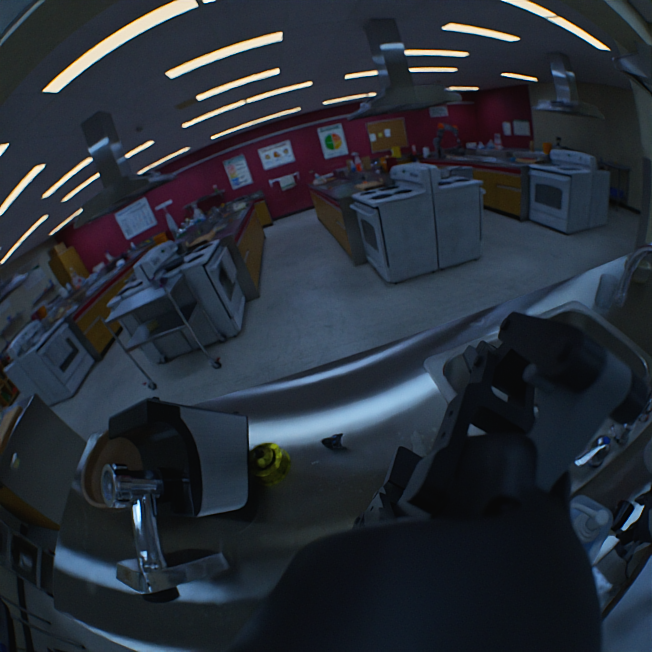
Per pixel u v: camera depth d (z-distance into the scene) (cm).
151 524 32.2
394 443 54.1
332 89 412.0
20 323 433.8
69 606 24.3
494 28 141.4
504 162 330.4
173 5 60.4
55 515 101.1
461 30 165.0
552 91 349.8
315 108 569.1
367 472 50.5
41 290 525.0
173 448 41.0
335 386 71.4
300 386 74.6
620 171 302.2
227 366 246.9
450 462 6.6
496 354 9.8
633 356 48.7
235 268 309.3
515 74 332.2
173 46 110.8
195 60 150.7
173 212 673.2
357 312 262.5
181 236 326.6
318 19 137.3
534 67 256.7
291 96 394.1
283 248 498.5
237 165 642.6
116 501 29.2
